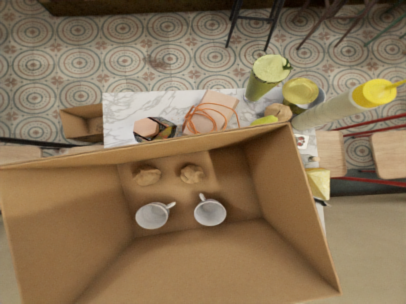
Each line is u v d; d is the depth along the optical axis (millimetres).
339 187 1189
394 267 406
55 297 214
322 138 746
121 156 263
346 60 1241
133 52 1230
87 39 1232
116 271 296
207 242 349
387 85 238
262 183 362
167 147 239
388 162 743
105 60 1225
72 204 276
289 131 197
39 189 231
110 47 1231
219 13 1253
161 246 363
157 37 1238
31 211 214
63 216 255
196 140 212
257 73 310
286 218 281
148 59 1228
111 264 322
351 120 1217
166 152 318
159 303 211
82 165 313
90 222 303
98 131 1163
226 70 1229
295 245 275
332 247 507
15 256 186
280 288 205
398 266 409
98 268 293
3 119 1194
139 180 381
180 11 1247
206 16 1250
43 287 204
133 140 453
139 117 456
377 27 1258
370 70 1239
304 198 205
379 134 750
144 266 297
